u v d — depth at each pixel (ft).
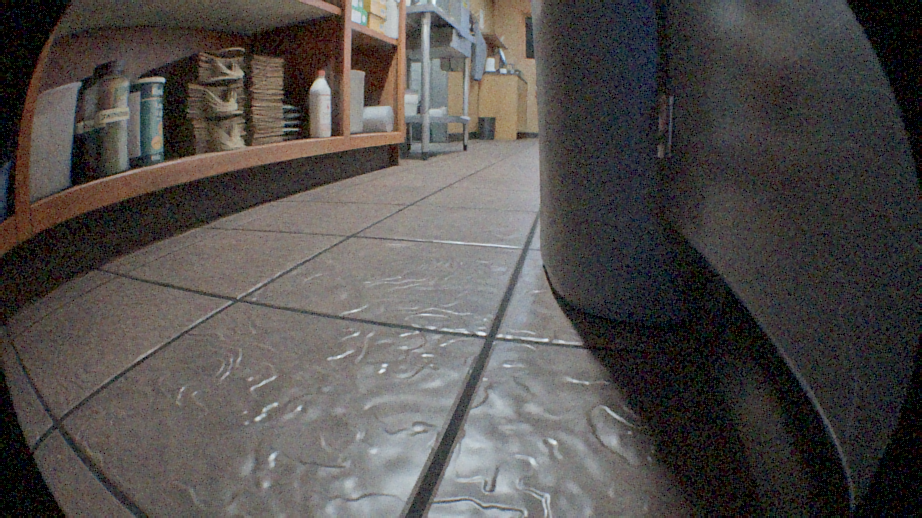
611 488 0.705
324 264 1.985
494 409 0.972
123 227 2.186
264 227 2.723
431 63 13.903
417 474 0.764
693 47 0.641
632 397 0.989
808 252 0.295
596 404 0.974
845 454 0.166
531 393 1.032
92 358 0.999
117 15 2.171
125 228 2.205
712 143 0.592
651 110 1.109
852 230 0.215
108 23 2.227
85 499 0.455
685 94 0.736
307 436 0.850
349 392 1.024
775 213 0.373
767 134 0.382
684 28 0.680
